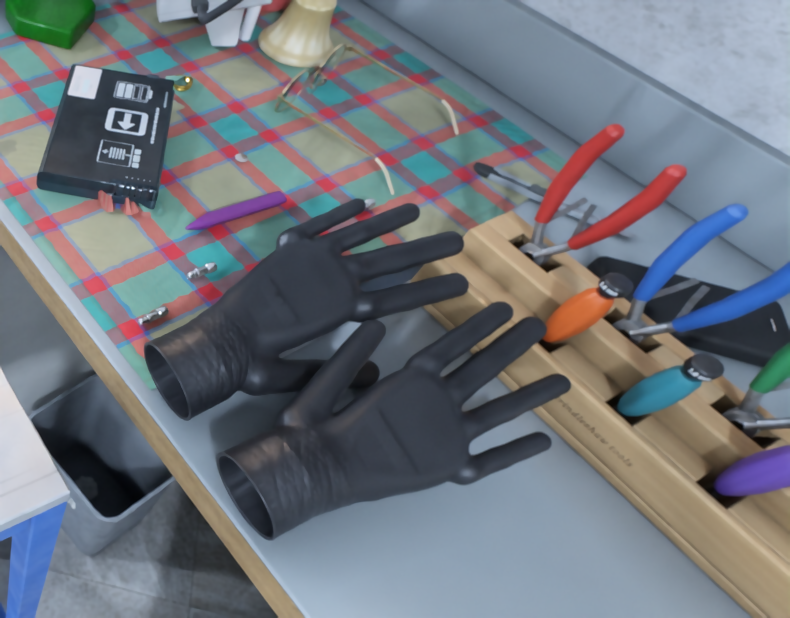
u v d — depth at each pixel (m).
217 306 0.429
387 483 0.376
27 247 0.528
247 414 0.453
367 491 0.376
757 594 0.383
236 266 0.525
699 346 0.494
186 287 0.511
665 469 0.400
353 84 0.664
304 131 0.620
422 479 0.377
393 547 0.406
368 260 0.434
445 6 0.677
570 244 0.440
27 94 0.635
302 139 0.613
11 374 1.095
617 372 0.427
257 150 0.602
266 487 0.361
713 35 0.527
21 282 0.890
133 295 0.504
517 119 0.644
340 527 0.411
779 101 0.511
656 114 0.567
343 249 0.440
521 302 0.465
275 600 0.404
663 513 0.412
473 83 0.674
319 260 0.432
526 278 0.455
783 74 0.503
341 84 0.663
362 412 0.385
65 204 0.555
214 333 0.411
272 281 0.429
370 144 0.613
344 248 0.440
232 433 0.444
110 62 0.668
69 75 0.620
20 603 0.622
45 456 0.401
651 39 0.561
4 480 0.392
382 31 0.721
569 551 0.409
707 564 0.401
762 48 0.507
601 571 0.403
